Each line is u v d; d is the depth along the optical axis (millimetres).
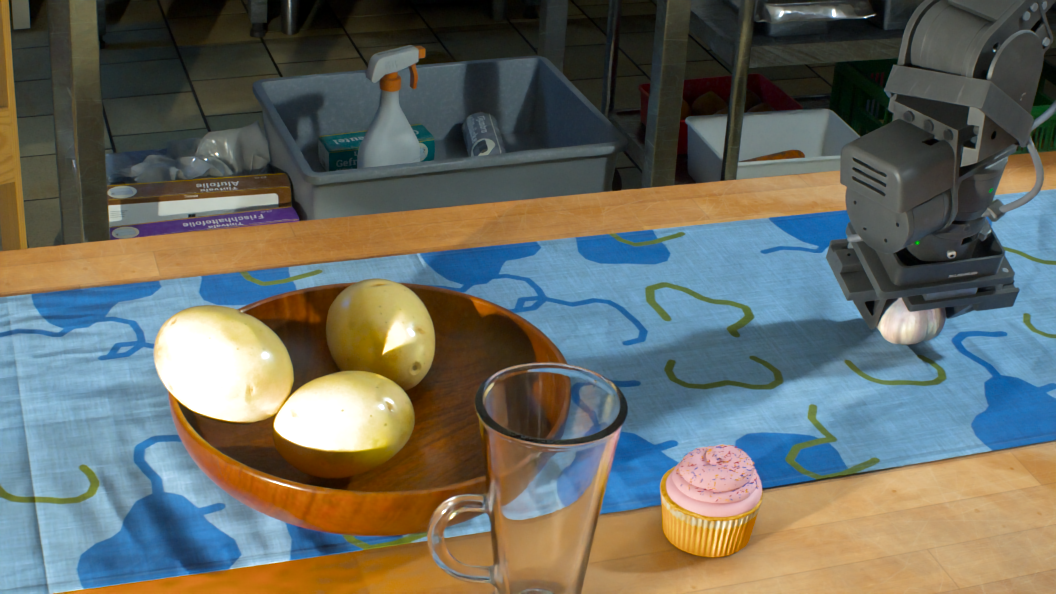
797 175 1549
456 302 1193
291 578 1016
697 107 3240
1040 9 1120
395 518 996
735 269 1382
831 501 1114
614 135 2845
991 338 1307
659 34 2658
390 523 999
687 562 1051
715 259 1395
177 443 1127
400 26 4267
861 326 1312
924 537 1084
